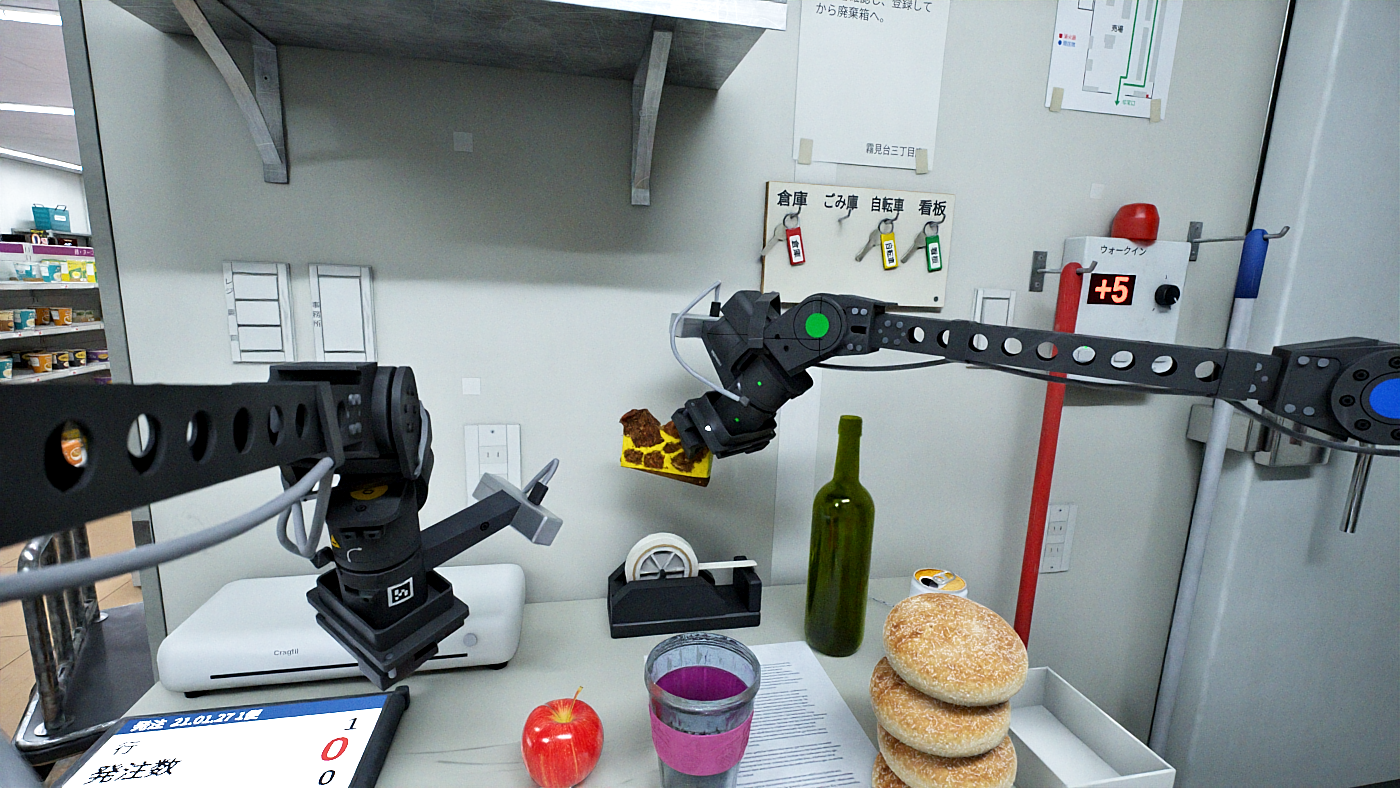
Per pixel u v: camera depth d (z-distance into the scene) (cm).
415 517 43.9
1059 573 105.7
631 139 78.3
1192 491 108.4
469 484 81.7
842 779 57.5
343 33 64.7
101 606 236.8
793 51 80.4
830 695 69.2
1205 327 102.4
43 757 130.3
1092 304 92.0
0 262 350.7
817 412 90.6
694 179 80.9
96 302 421.8
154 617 77.0
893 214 86.2
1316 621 109.1
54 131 665.5
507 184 76.3
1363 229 94.8
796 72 81.0
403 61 71.6
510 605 72.4
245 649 64.1
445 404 79.6
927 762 49.1
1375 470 105.1
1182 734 110.5
